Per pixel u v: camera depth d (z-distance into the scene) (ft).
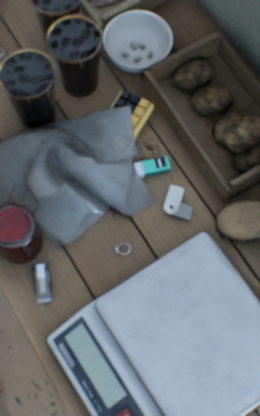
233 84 3.758
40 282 3.281
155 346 2.896
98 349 2.979
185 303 2.972
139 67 3.653
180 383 2.835
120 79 3.796
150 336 2.913
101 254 3.381
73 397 3.104
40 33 3.921
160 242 3.408
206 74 3.649
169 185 3.535
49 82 3.280
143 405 2.870
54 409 5.771
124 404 2.902
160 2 3.978
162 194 3.514
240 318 2.946
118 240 3.411
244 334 2.918
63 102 3.735
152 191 3.520
